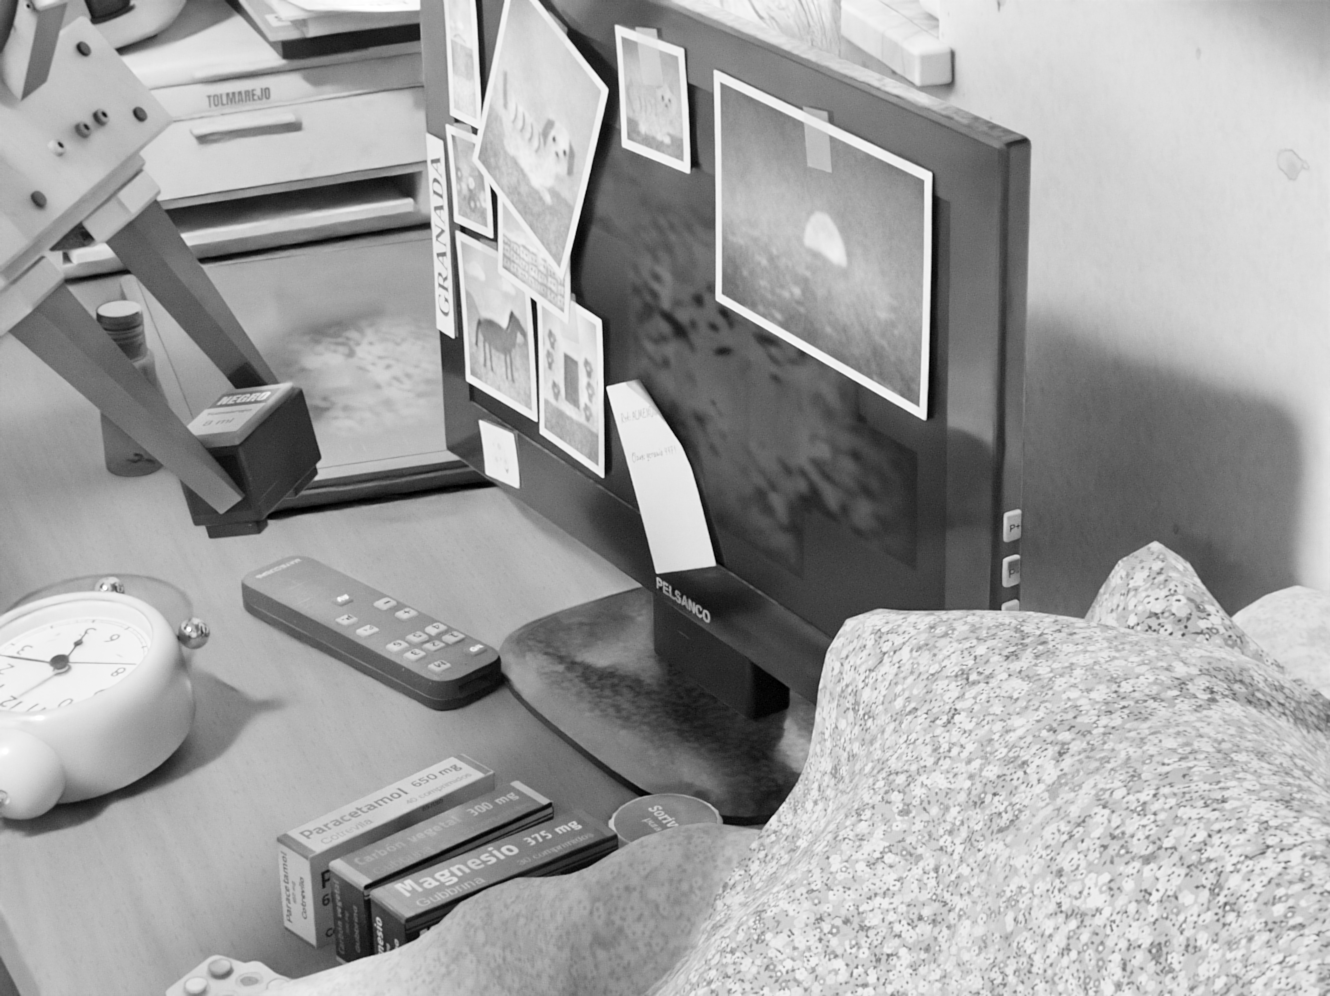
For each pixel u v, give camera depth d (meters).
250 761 1.565
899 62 1.704
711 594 1.548
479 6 1.602
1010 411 1.309
